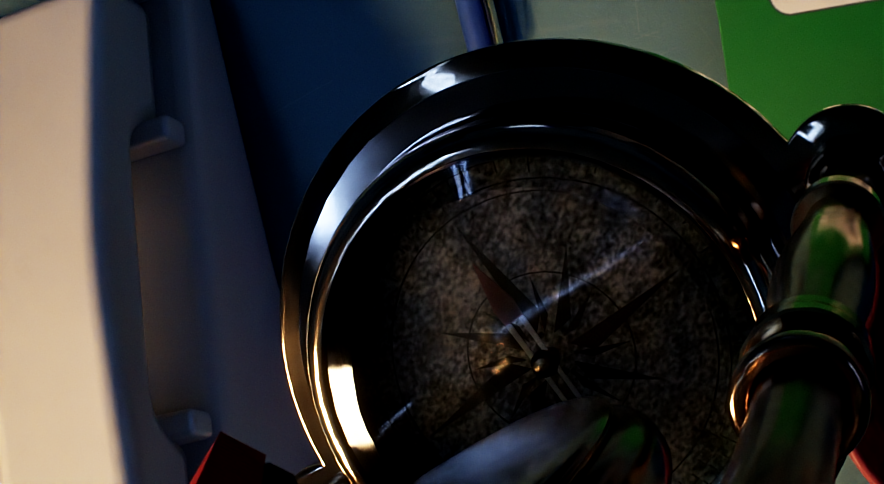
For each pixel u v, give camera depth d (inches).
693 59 16.66
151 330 16.85
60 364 15.47
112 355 15.33
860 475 16.25
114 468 15.09
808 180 5.67
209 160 17.39
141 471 15.19
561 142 5.73
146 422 15.48
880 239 4.89
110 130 16.25
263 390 17.26
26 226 16.00
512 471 3.65
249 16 18.49
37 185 16.12
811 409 2.92
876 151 5.69
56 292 15.62
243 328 17.17
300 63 18.28
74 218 15.75
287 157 18.40
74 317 15.47
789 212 5.93
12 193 16.24
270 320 17.86
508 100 6.18
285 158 18.41
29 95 16.64
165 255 17.01
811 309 3.40
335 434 6.31
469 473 3.94
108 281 15.56
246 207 18.00
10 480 15.57
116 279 15.64
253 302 17.57
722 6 15.98
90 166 15.95
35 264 15.81
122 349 15.44
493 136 5.82
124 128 16.51
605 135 5.72
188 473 16.24
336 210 6.53
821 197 4.92
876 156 5.57
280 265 18.50
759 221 5.87
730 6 15.95
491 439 4.35
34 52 16.84
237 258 17.46
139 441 15.28
